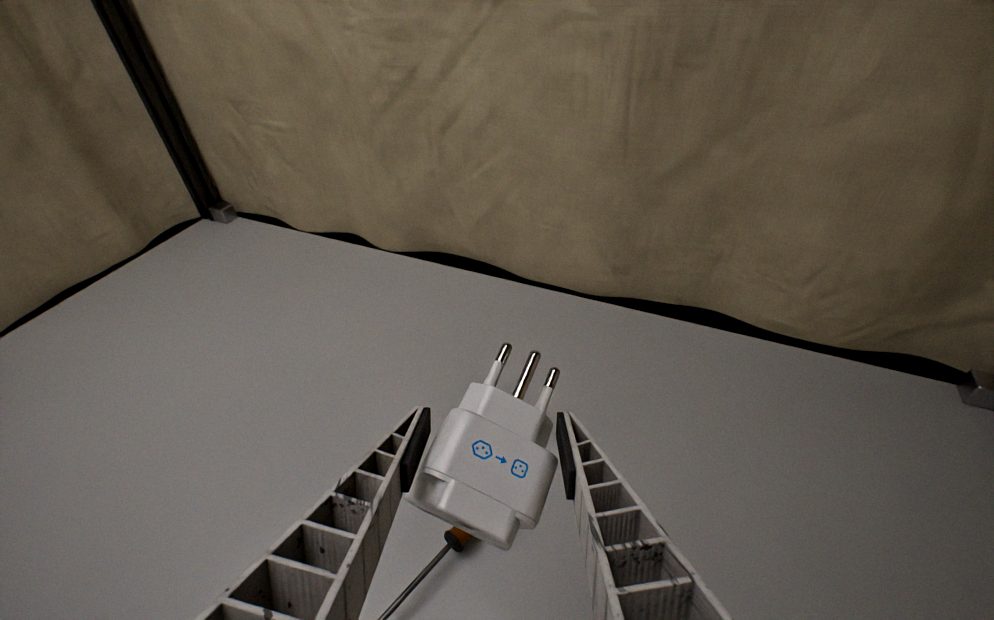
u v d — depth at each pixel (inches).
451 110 21.77
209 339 22.85
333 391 20.05
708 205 19.67
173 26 24.84
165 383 20.78
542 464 5.12
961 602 13.28
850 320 19.84
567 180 20.92
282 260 27.87
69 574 14.79
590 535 3.66
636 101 17.68
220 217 31.21
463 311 23.70
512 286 25.10
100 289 26.36
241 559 14.93
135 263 28.24
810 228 18.39
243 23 22.45
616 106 18.02
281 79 23.96
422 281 25.75
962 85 13.99
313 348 22.10
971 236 16.49
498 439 5.12
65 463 17.87
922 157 15.44
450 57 20.20
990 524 14.86
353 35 20.55
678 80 16.93
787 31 15.17
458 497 4.77
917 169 15.69
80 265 26.67
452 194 24.85
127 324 23.95
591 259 22.91
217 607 2.85
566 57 17.81
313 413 19.21
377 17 19.87
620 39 16.57
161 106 26.95
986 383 17.76
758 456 16.97
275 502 16.35
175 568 14.80
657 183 19.66
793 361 20.33
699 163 18.63
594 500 4.17
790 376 19.71
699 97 17.10
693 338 21.62
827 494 15.80
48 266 25.48
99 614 13.90
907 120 15.06
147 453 18.06
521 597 13.81
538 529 15.29
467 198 24.61
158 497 16.66
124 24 24.57
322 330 23.03
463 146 22.74
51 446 18.48
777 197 18.48
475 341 22.03
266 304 24.75
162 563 14.94
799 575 13.96
